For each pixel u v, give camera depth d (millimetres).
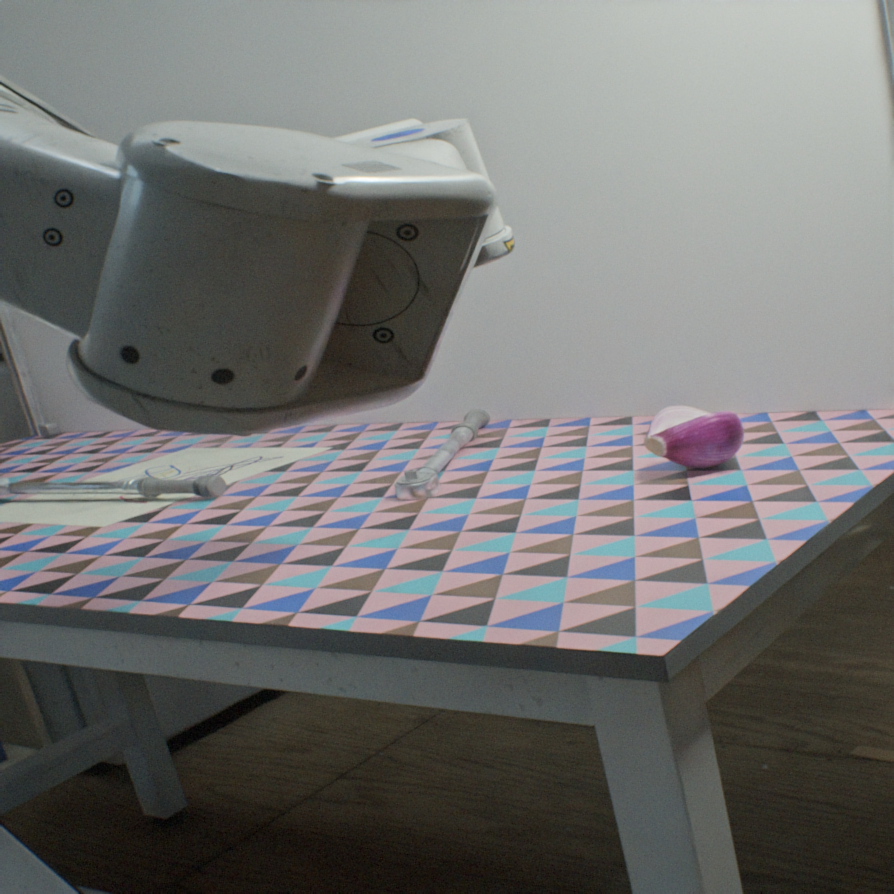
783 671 2173
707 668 739
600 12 1192
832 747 1875
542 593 803
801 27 1106
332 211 447
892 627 2297
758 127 1157
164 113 1498
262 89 1416
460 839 1762
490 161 1306
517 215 1313
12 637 987
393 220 526
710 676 742
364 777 1996
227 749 2176
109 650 930
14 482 1455
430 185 488
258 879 1729
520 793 1871
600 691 716
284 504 1151
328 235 457
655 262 1255
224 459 1412
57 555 1080
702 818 731
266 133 497
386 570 901
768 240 1190
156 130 455
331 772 2030
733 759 1882
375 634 775
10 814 2037
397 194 471
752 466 1049
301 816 1895
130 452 1547
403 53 1311
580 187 1266
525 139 1277
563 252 1301
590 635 718
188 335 462
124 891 1746
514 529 960
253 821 1900
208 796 2005
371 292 543
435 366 1432
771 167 1164
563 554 879
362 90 1352
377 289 542
